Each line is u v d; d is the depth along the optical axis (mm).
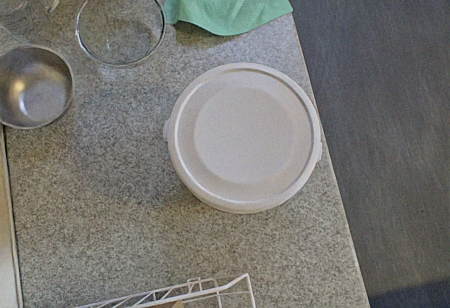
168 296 677
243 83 553
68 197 706
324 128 1675
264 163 532
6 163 714
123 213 702
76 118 733
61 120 732
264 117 544
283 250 694
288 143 538
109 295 676
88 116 734
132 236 695
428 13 1782
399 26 1768
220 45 765
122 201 706
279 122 543
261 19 774
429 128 1681
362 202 1619
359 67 1729
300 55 765
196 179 527
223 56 761
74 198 706
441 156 1659
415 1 1792
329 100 1698
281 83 554
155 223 700
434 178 1641
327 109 1691
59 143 724
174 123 536
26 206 702
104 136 728
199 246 693
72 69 751
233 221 702
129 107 739
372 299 1548
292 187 522
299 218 705
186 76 752
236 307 675
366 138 1669
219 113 544
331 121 1681
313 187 716
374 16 1776
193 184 521
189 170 529
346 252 695
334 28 1762
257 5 779
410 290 1556
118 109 738
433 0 1795
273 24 775
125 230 697
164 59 758
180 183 714
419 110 1696
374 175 1640
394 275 1566
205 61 758
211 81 553
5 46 758
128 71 752
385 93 1708
